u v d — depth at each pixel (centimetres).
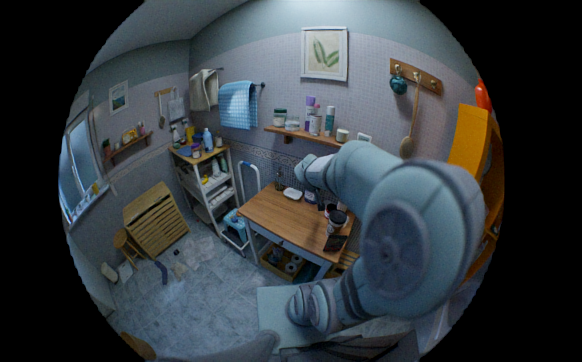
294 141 95.0
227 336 67.7
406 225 5.1
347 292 12.3
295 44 60.3
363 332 64.7
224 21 66.4
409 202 5.2
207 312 84.5
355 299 10.1
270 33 62.2
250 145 118.9
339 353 13.0
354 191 14.2
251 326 80.8
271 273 129.3
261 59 75.8
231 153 138.3
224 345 58.4
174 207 133.4
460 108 19.5
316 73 64.6
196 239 153.9
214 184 132.1
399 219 5.6
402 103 47.6
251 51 75.3
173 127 132.6
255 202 98.0
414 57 28.9
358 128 68.5
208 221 163.9
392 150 62.1
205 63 101.1
